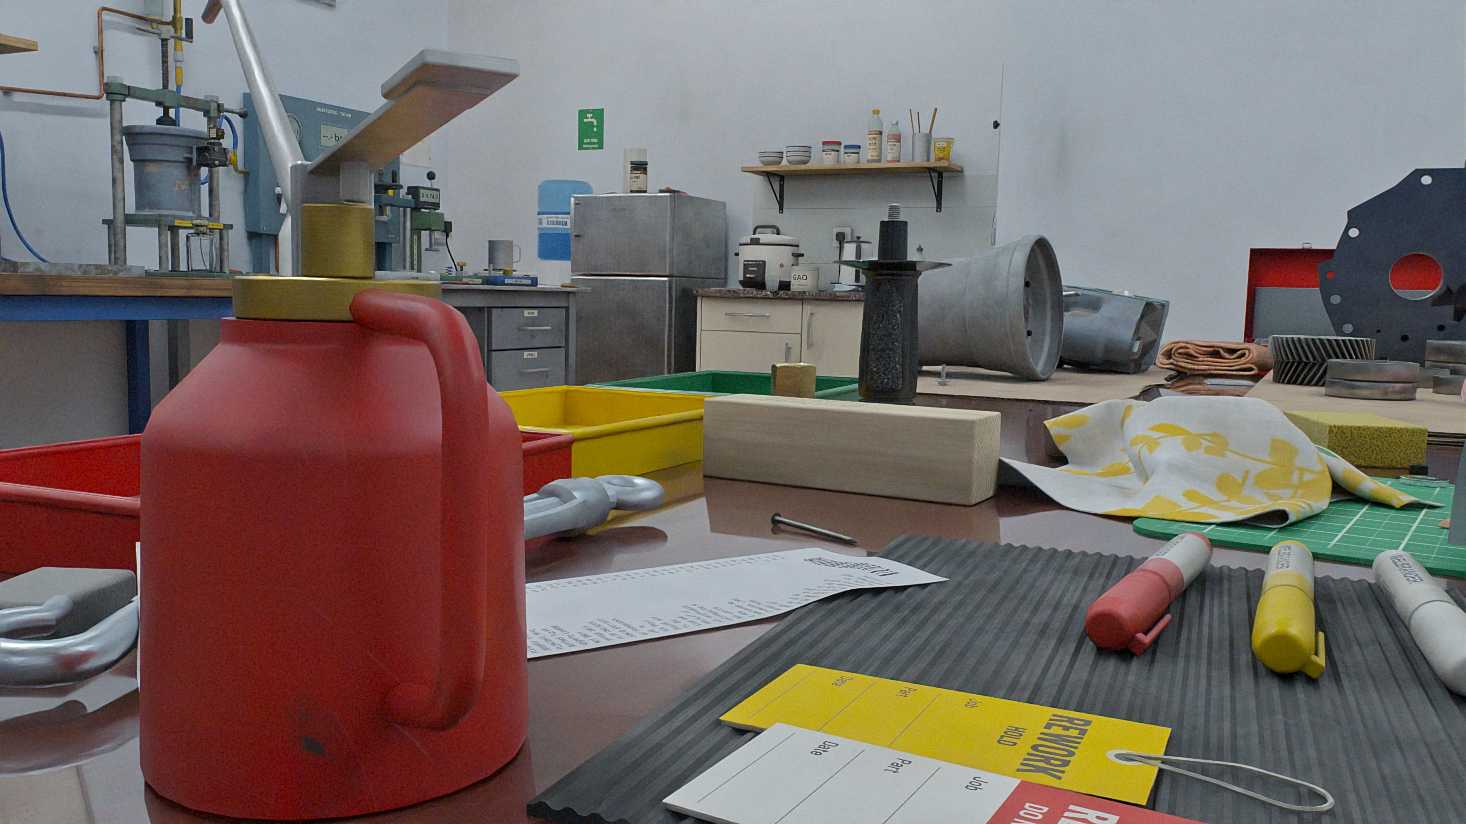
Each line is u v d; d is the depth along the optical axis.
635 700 0.303
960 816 0.227
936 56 5.098
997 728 0.276
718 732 0.276
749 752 0.256
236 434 0.225
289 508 0.223
